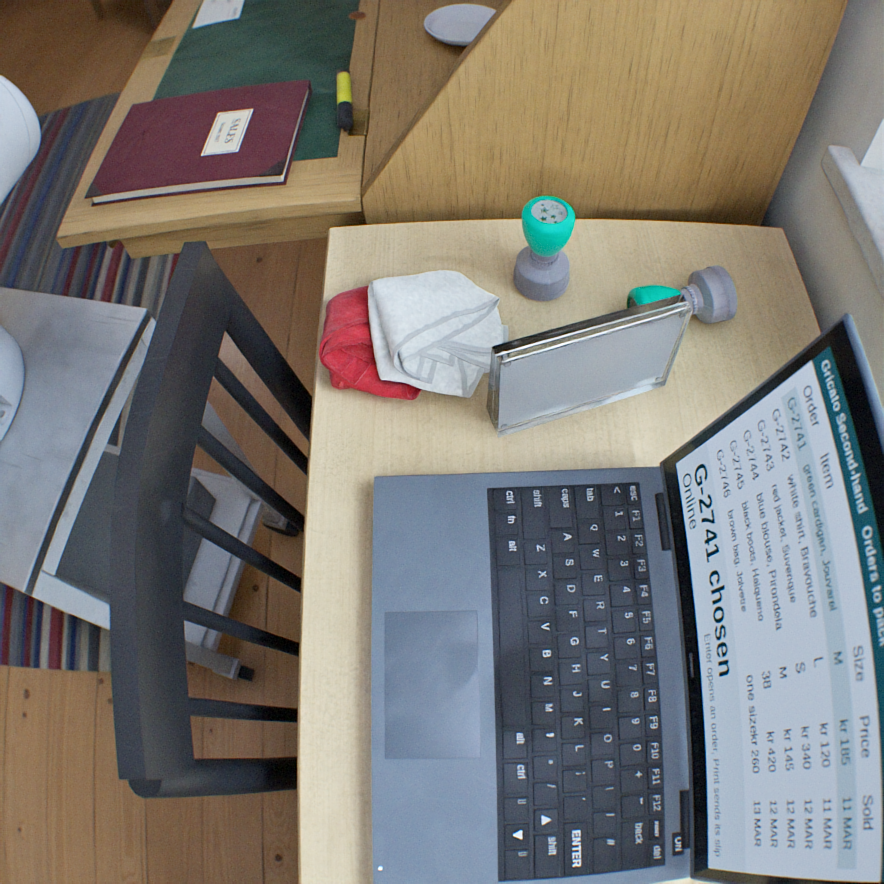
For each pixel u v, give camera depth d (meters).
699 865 0.362
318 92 0.758
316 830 0.419
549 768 0.417
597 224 0.634
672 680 0.438
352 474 0.534
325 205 0.676
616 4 0.454
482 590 0.474
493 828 0.402
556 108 0.561
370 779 0.435
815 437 0.338
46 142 1.919
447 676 0.449
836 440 0.322
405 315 0.537
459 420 0.550
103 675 1.183
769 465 0.376
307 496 0.529
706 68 0.504
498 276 0.610
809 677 0.314
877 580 0.280
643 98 0.543
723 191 0.644
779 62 0.484
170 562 0.427
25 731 1.128
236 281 1.571
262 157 0.681
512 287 0.604
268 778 0.478
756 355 0.564
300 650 0.478
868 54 0.431
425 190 0.660
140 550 0.382
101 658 1.194
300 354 1.471
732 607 0.392
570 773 0.414
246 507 1.086
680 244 0.621
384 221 0.701
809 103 0.521
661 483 0.501
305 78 0.774
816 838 0.275
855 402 0.310
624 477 0.505
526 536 0.488
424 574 0.481
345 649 0.476
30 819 1.045
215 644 1.017
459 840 0.399
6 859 1.001
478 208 0.684
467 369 0.555
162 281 1.586
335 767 0.439
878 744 0.255
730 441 0.416
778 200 0.672
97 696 1.164
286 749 1.121
